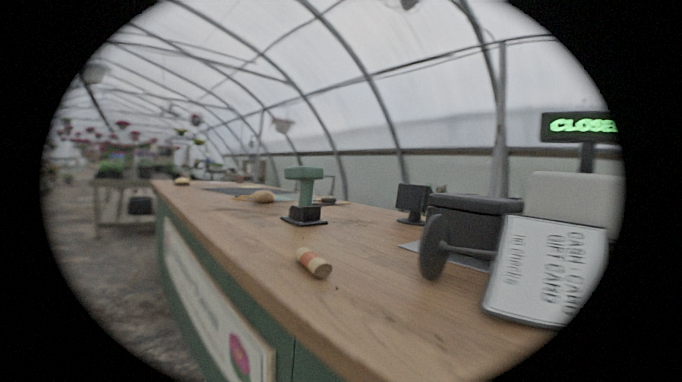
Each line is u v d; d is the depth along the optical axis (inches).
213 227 20.95
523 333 7.84
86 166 707.75
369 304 10.15
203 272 23.77
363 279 12.73
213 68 149.03
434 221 12.76
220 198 39.39
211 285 21.55
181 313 38.63
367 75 97.12
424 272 11.94
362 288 11.67
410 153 122.99
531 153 84.26
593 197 11.25
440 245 12.87
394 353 7.02
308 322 8.62
